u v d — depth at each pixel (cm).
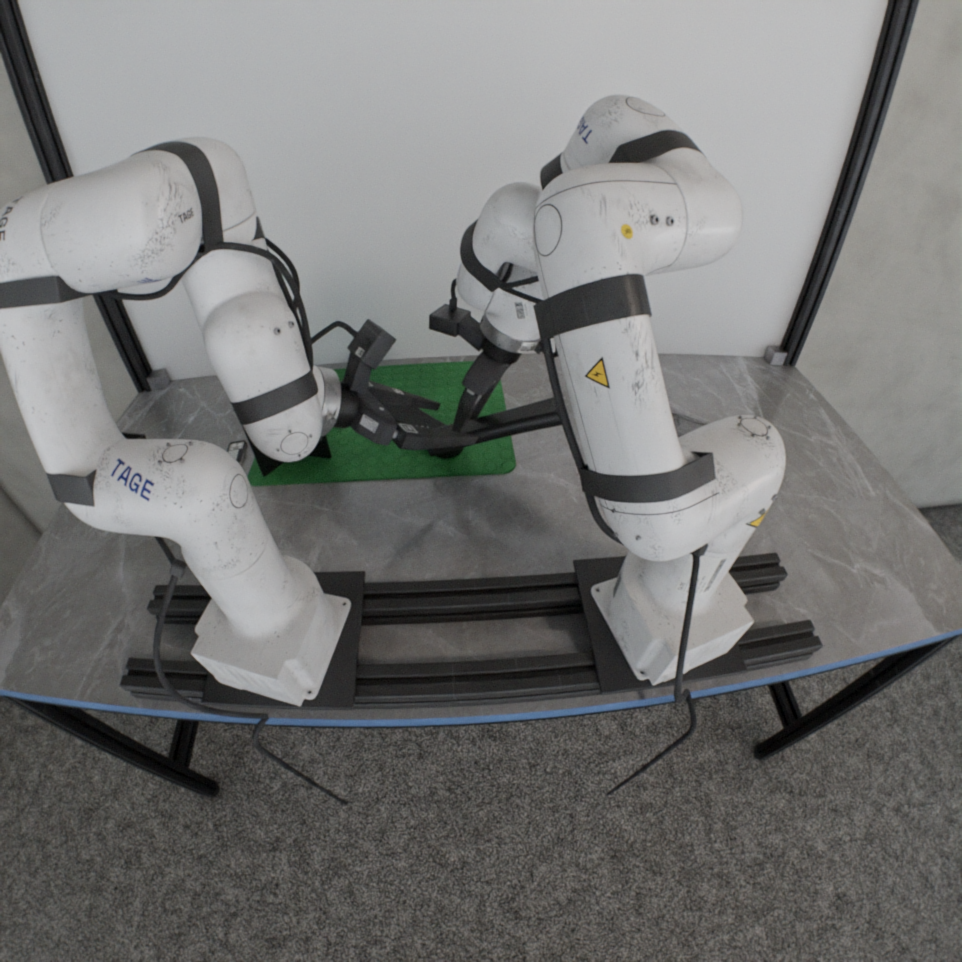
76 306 28.5
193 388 98.3
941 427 140.4
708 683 51.4
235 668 41.4
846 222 77.3
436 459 79.1
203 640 43.1
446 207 80.4
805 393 95.3
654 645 44.2
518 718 51.5
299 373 38.9
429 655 55.3
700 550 36.7
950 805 92.6
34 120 55.1
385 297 92.6
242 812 104.9
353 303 93.0
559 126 70.4
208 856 95.7
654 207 25.3
